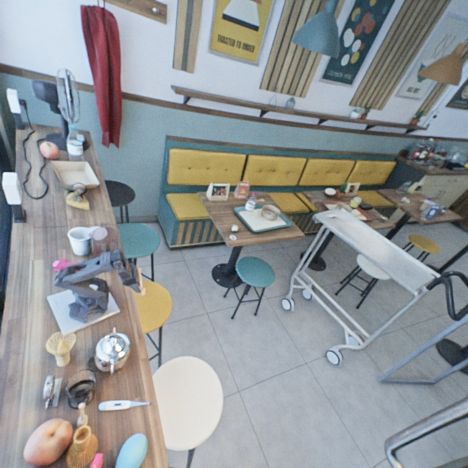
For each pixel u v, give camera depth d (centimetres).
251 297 250.7
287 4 213.8
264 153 288.9
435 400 228.8
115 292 107.5
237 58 221.8
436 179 387.6
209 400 116.4
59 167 154.3
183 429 107.2
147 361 92.0
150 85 209.3
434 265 383.3
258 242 194.8
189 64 209.2
